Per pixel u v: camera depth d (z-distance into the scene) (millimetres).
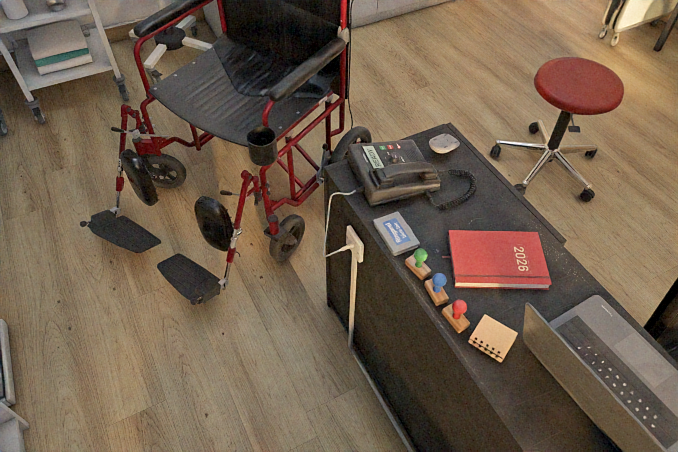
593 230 2263
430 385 1345
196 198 2368
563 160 2373
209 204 1827
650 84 2900
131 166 1972
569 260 1273
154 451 1694
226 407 1783
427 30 3226
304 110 1945
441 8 3386
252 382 1838
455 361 1151
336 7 1833
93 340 1935
